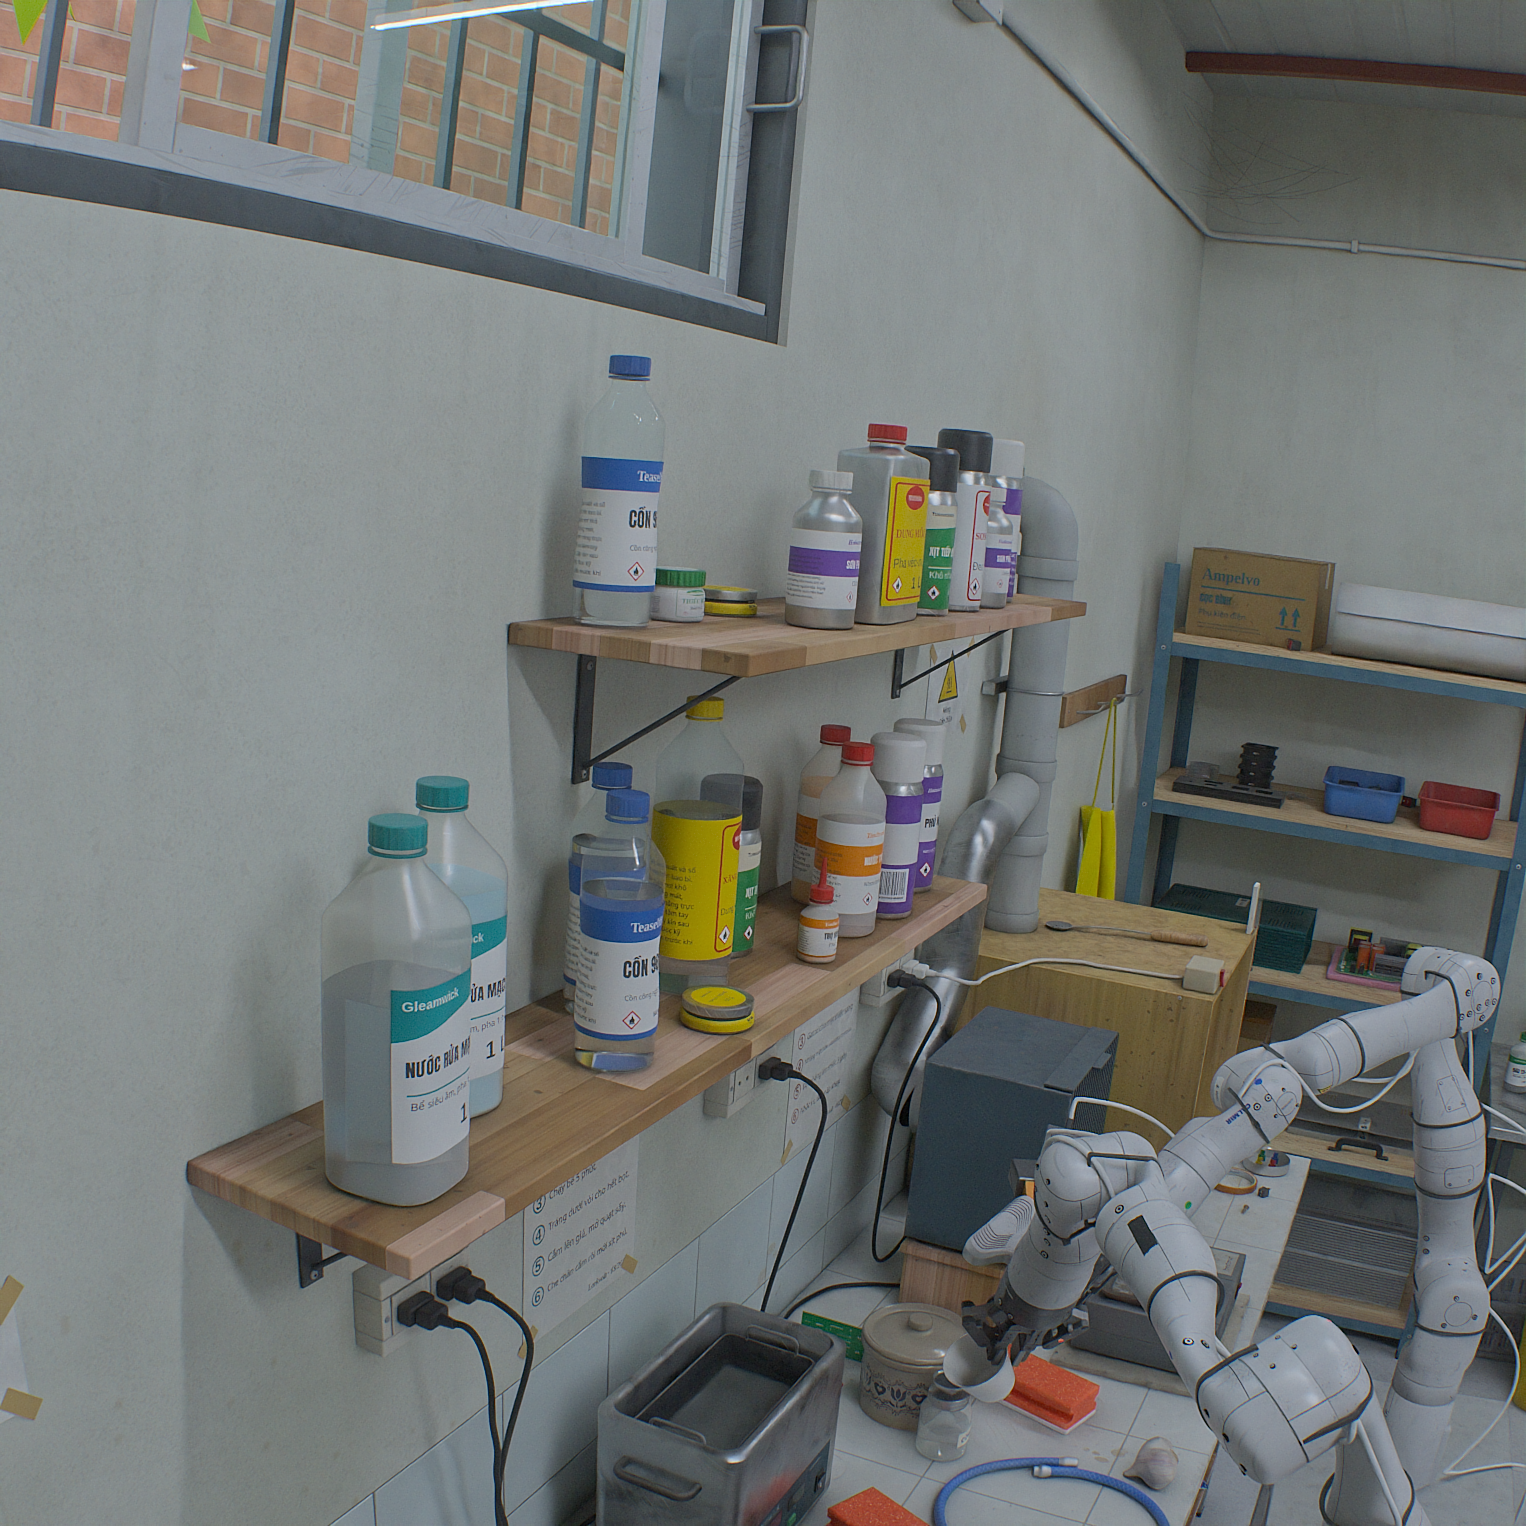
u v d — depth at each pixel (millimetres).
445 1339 1261
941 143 1876
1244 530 3598
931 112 1830
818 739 1811
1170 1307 1035
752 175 1526
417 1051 902
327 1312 1103
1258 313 3501
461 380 1093
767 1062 1726
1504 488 3311
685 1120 1640
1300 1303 3384
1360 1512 945
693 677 1503
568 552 1265
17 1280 811
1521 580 3325
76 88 2437
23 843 791
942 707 2202
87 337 772
